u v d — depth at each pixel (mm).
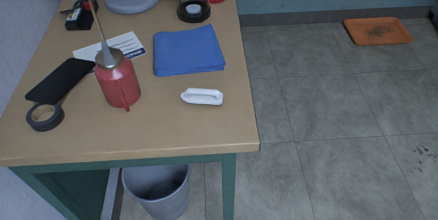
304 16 2081
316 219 1242
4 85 605
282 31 2074
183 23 771
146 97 607
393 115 1588
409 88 1713
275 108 1630
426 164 1399
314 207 1274
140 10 794
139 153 533
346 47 1955
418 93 1687
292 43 1988
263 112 1612
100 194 942
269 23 2106
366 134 1512
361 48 1946
